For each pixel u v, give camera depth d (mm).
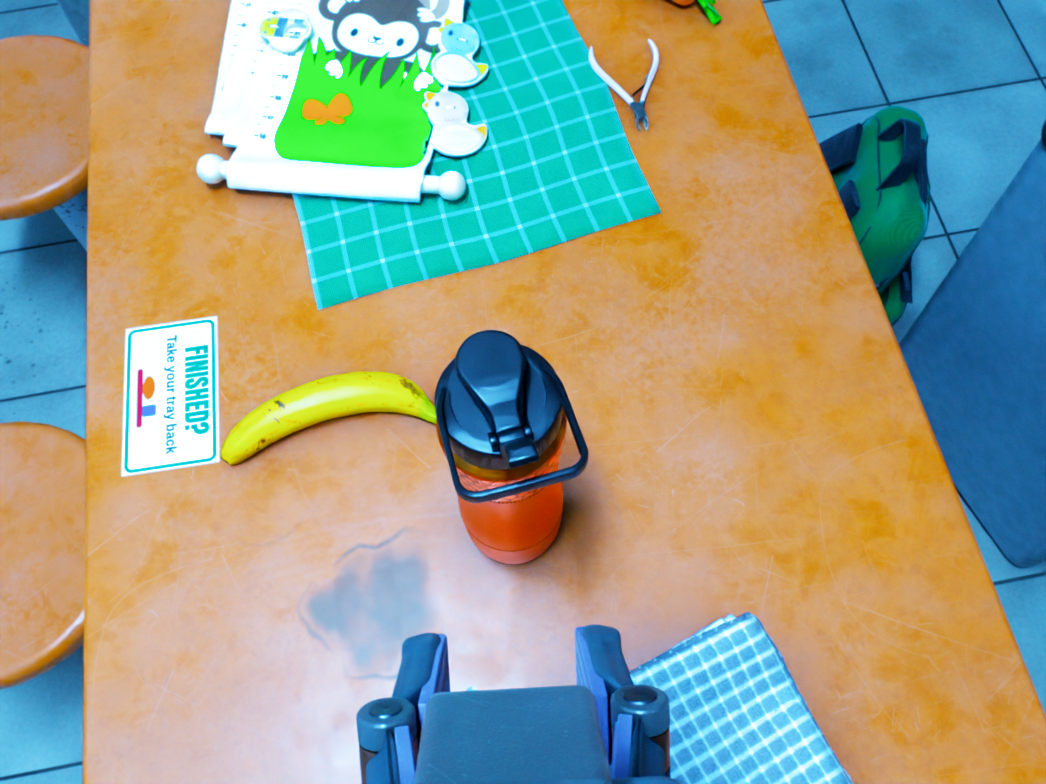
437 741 163
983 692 659
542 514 620
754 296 794
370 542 715
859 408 750
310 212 840
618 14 930
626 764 217
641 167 853
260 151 850
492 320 791
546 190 843
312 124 864
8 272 1718
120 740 660
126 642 688
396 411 748
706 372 766
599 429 748
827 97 1836
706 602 689
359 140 853
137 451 750
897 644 674
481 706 175
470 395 516
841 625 680
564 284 804
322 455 745
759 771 583
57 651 991
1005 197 1130
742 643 603
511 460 446
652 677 596
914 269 1671
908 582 692
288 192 836
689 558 703
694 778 578
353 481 735
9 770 1364
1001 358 1255
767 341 777
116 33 937
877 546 703
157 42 930
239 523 724
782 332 780
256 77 891
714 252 813
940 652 671
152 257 826
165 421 760
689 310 790
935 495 719
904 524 710
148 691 674
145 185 859
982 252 1203
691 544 708
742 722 598
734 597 690
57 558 1030
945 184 1744
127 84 909
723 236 820
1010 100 1821
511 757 158
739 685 602
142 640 689
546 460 531
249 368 779
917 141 1249
